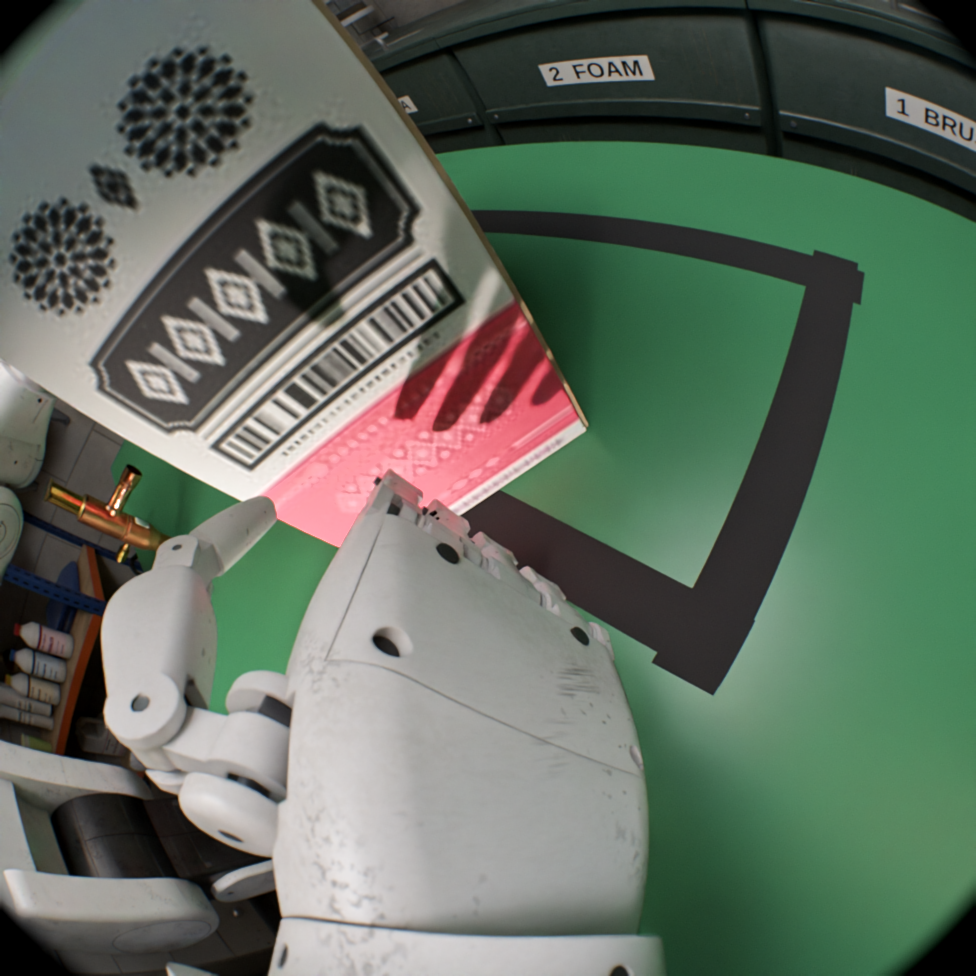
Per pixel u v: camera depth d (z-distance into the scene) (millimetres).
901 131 282
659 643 221
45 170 68
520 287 372
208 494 461
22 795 193
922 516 174
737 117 450
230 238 123
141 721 50
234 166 105
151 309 126
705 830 167
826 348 236
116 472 665
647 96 516
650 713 207
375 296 165
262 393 175
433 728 57
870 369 217
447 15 712
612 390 294
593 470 277
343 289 157
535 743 66
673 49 407
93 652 1397
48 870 151
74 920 113
